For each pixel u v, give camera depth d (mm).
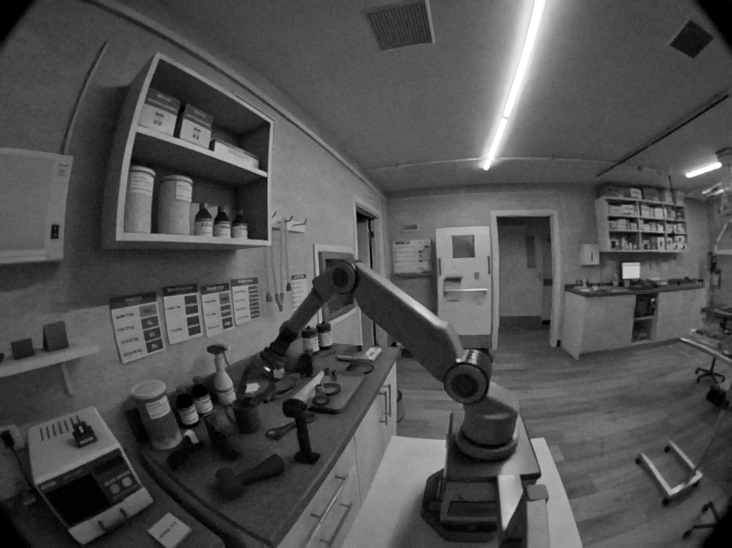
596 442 1071
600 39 469
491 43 795
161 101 460
